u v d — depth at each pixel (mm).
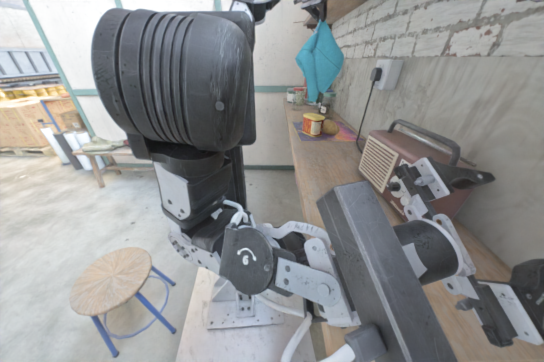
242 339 553
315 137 809
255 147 2209
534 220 266
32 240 1436
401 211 382
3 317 976
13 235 1476
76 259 1297
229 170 220
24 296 1075
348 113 1002
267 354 522
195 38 111
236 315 599
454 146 302
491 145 327
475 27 355
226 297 624
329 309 141
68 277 1184
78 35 1655
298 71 1752
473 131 359
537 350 202
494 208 320
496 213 317
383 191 436
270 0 467
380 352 85
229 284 577
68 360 836
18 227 1552
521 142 283
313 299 142
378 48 714
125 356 856
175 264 1270
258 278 173
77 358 844
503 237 305
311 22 1239
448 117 414
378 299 88
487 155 333
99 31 107
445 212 333
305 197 458
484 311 153
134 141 154
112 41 108
